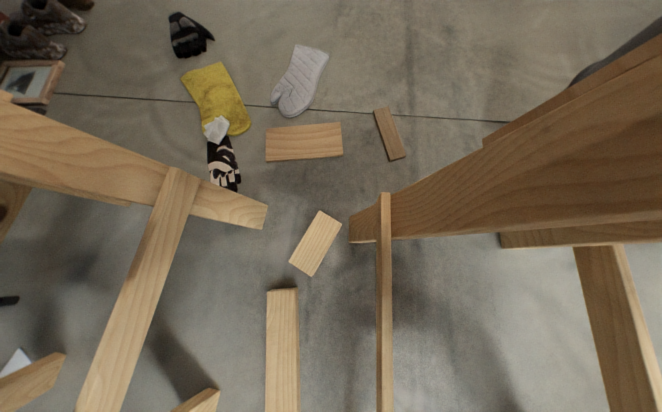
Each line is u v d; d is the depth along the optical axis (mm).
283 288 615
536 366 550
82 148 300
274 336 553
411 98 771
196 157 737
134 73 841
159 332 598
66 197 713
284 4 913
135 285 345
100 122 786
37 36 803
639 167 112
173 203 394
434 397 540
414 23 863
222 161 704
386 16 877
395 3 894
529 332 570
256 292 617
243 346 583
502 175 186
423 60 814
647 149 110
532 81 774
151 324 604
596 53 797
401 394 544
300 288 617
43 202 711
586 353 554
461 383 546
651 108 110
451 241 637
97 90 825
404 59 818
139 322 362
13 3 923
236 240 658
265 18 895
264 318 599
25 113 255
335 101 778
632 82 118
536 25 841
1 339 606
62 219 693
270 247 649
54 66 837
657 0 855
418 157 711
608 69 129
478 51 817
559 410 525
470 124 737
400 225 350
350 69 813
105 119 789
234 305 610
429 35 844
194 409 491
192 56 854
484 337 571
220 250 652
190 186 428
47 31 892
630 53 121
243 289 621
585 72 513
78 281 641
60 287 638
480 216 204
